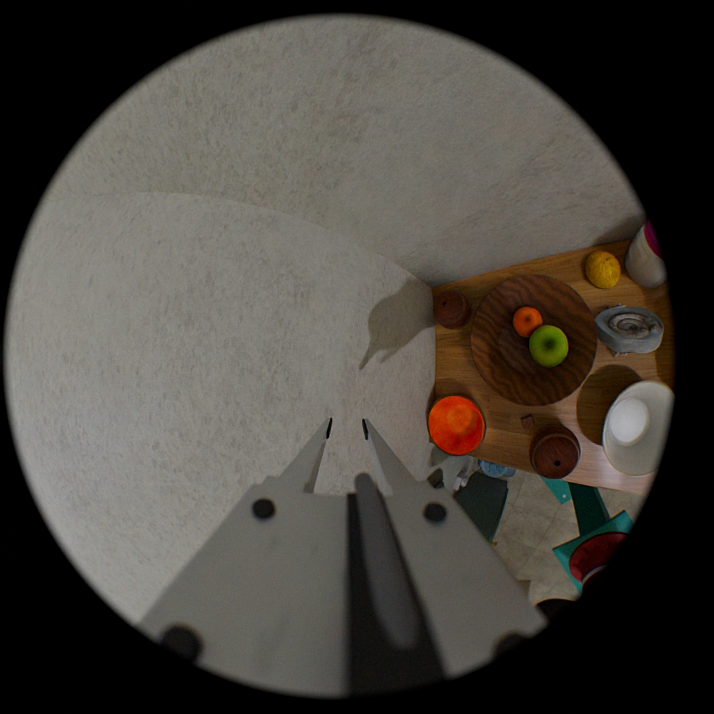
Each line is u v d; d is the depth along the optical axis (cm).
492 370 25.8
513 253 20.2
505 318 25.1
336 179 15.1
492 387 24.2
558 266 14.1
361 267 29.1
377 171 13.4
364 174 14.1
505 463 22.4
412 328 37.1
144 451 10.5
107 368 8.5
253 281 19.1
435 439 34.2
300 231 22.5
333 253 25.8
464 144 6.9
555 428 13.0
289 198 18.0
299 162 12.3
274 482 5.1
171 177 8.6
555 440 11.8
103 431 7.3
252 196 16.4
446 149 8.3
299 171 13.6
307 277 23.3
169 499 11.0
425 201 16.7
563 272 13.4
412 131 7.5
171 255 12.8
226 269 17.1
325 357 24.7
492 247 21.3
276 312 20.9
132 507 7.2
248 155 10.0
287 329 21.7
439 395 40.9
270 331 20.5
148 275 11.3
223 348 17.3
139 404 11.0
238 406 18.0
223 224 16.1
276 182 14.8
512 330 24.4
